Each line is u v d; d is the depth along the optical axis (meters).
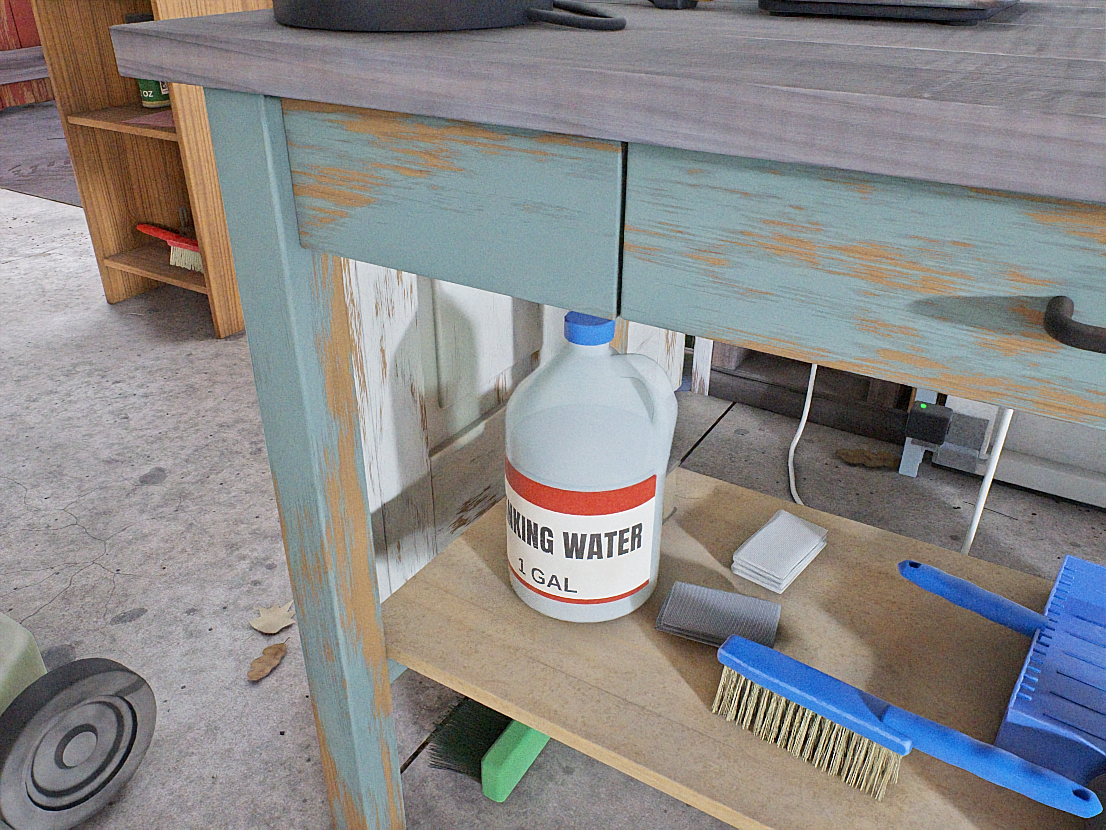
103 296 2.314
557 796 1.006
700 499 1.052
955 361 0.416
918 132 0.344
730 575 0.931
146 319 2.183
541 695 0.789
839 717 0.697
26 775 0.902
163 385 1.879
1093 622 0.863
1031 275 0.384
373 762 0.874
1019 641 0.847
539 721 0.769
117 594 1.304
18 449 1.656
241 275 0.640
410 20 0.514
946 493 1.528
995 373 0.409
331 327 0.666
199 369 1.945
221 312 2.060
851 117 0.355
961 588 0.825
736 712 0.772
